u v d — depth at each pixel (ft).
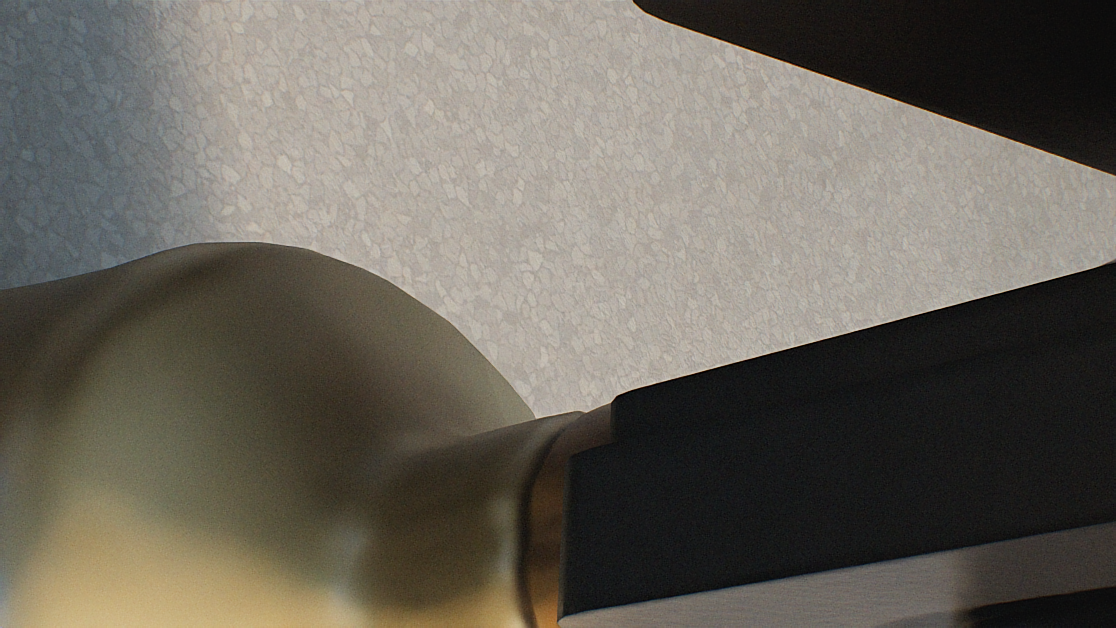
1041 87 0.318
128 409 0.412
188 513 0.407
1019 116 0.328
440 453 0.417
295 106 0.732
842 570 0.244
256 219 0.709
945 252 0.968
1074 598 0.252
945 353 0.244
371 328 0.453
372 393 0.436
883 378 0.243
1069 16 0.297
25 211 0.650
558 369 0.786
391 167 0.755
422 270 0.753
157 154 0.689
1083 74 0.313
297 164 0.727
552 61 0.824
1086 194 1.063
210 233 0.695
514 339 0.775
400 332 0.460
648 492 0.267
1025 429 0.228
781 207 0.897
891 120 0.965
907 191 0.960
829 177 0.924
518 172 0.797
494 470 0.401
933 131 0.986
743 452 0.257
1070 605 0.255
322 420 0.425
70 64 0.674
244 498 0.411
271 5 0.736
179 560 0.403
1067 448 0.224
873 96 0.961
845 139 0.938
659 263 0.837
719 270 0.860
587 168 0.823
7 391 0.415
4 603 0.394
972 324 0.241
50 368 0.415
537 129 0.810
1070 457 0.223
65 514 0.400
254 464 0.415
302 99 0.735
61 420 0.408
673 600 0.263
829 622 0.271
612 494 0.272
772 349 0.870
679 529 0.262
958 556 0.235
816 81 0.935
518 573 0.389
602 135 0.833
